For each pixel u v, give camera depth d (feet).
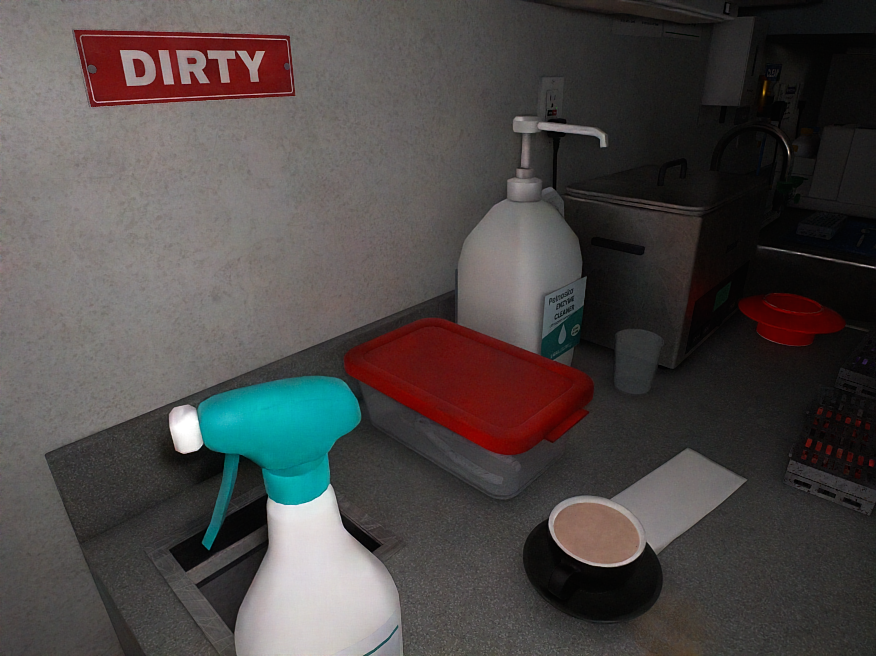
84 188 1.505
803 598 1.510
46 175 1.430
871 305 4.194
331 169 2.089
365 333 2.376
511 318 2.361
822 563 1.619
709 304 2.744
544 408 1.823
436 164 2.493
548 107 2.964
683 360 2.798
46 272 1.493
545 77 2.879
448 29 2.318
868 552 1.651
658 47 3.750
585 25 3.042
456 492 1.930
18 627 1.687
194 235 1.773
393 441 2.201
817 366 2.727
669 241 2.443
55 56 1.370
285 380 0.880
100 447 1.673
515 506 1.865
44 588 1.717
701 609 1.489
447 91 2.415
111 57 1.453
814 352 2.865
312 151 2.006
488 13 2.464
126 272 1.650
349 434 2.245
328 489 0.948
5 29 1.281
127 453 1.743
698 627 1.439
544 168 3.135
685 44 4.054
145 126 1.575
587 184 2.802
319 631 0.971
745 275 3.143
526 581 1.585
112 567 1.626
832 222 4.893
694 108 4.508
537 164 3.073
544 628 1.446
